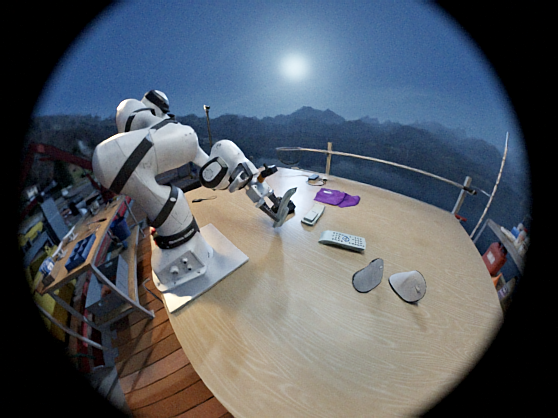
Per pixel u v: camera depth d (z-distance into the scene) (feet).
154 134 0.575
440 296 0.462
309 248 1.332
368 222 1.632
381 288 0.790
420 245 1.060
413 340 0.316
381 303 0.676
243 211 2.067
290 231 1.600
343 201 2.217
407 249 1.073
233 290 0.931
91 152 133.411
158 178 18.476
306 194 2.550
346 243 1.234
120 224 3.556
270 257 1.255
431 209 1.723
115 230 3.346
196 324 0.634
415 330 0.370
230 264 1.134
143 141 0.509
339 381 0.287
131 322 1.643
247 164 1.341
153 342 1.465
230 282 0.998
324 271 1.061
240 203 2.316
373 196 2.378
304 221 1.701
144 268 3.550
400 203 2.050
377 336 0.470
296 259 1.216
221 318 0.710
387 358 0.306
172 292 0.799
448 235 1.015
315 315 0.724
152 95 0.813
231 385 0.301
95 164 0.307
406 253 1.030
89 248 1.075
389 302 0.658
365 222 1.640
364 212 1.869
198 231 1.094
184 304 0.739
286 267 1.139
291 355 0.491
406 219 1.572
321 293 0.877
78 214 6.558
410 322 0.443
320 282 0.968
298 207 2.114
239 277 1.049
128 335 1.261
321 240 1.363
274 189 2.835
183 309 0.717
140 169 0.541
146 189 0.601
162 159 0.666
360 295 0.791
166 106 1.031
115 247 3.253
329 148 3.971
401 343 0.347
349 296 0.808
